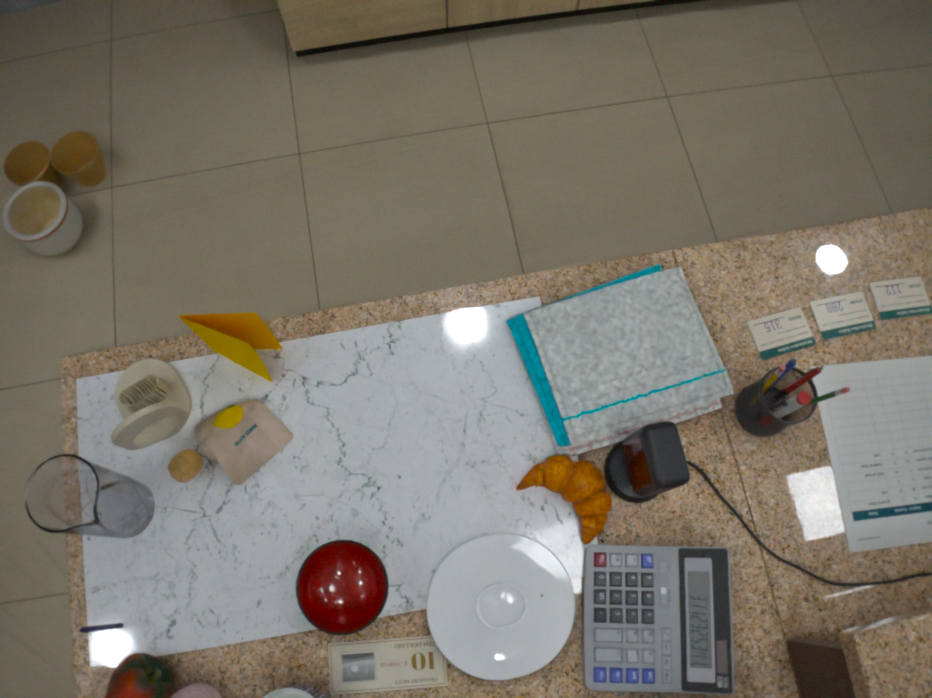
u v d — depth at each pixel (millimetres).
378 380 1047
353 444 1017
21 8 2394
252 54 2327
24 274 2078
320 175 2184
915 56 2354
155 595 950
